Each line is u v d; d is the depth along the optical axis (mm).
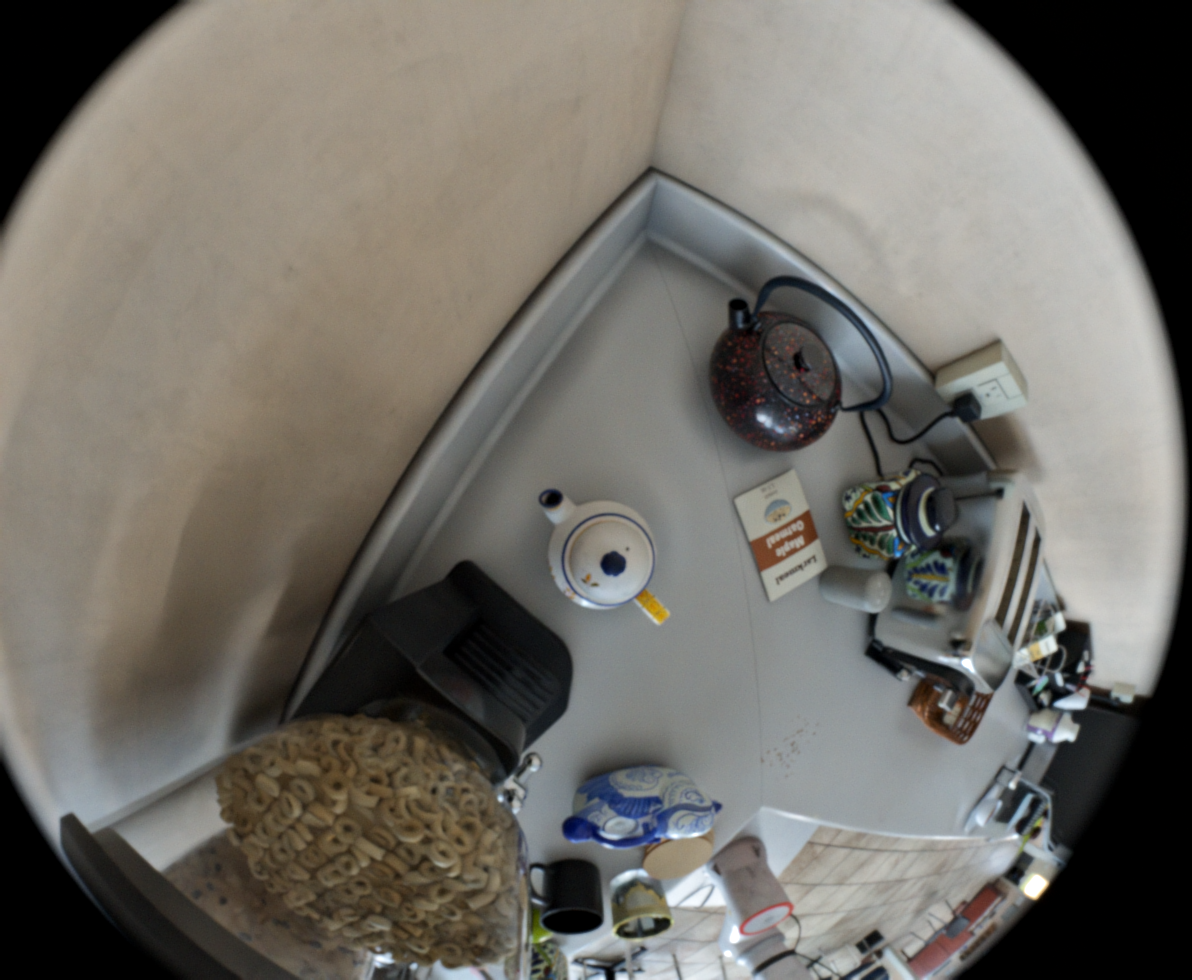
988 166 78
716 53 162
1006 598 223
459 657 374
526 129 159
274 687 263
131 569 89
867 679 394
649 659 401
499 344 326
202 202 56
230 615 172
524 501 416
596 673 400
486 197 182
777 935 312
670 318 433
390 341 200
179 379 87
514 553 411
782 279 258
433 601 299
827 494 415
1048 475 229
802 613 404
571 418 423
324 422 186
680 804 300
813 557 402
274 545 193
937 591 293
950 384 285
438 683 205
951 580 279
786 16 87
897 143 139
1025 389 195
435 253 183
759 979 217
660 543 412
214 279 79
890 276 272
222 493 135
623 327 431
